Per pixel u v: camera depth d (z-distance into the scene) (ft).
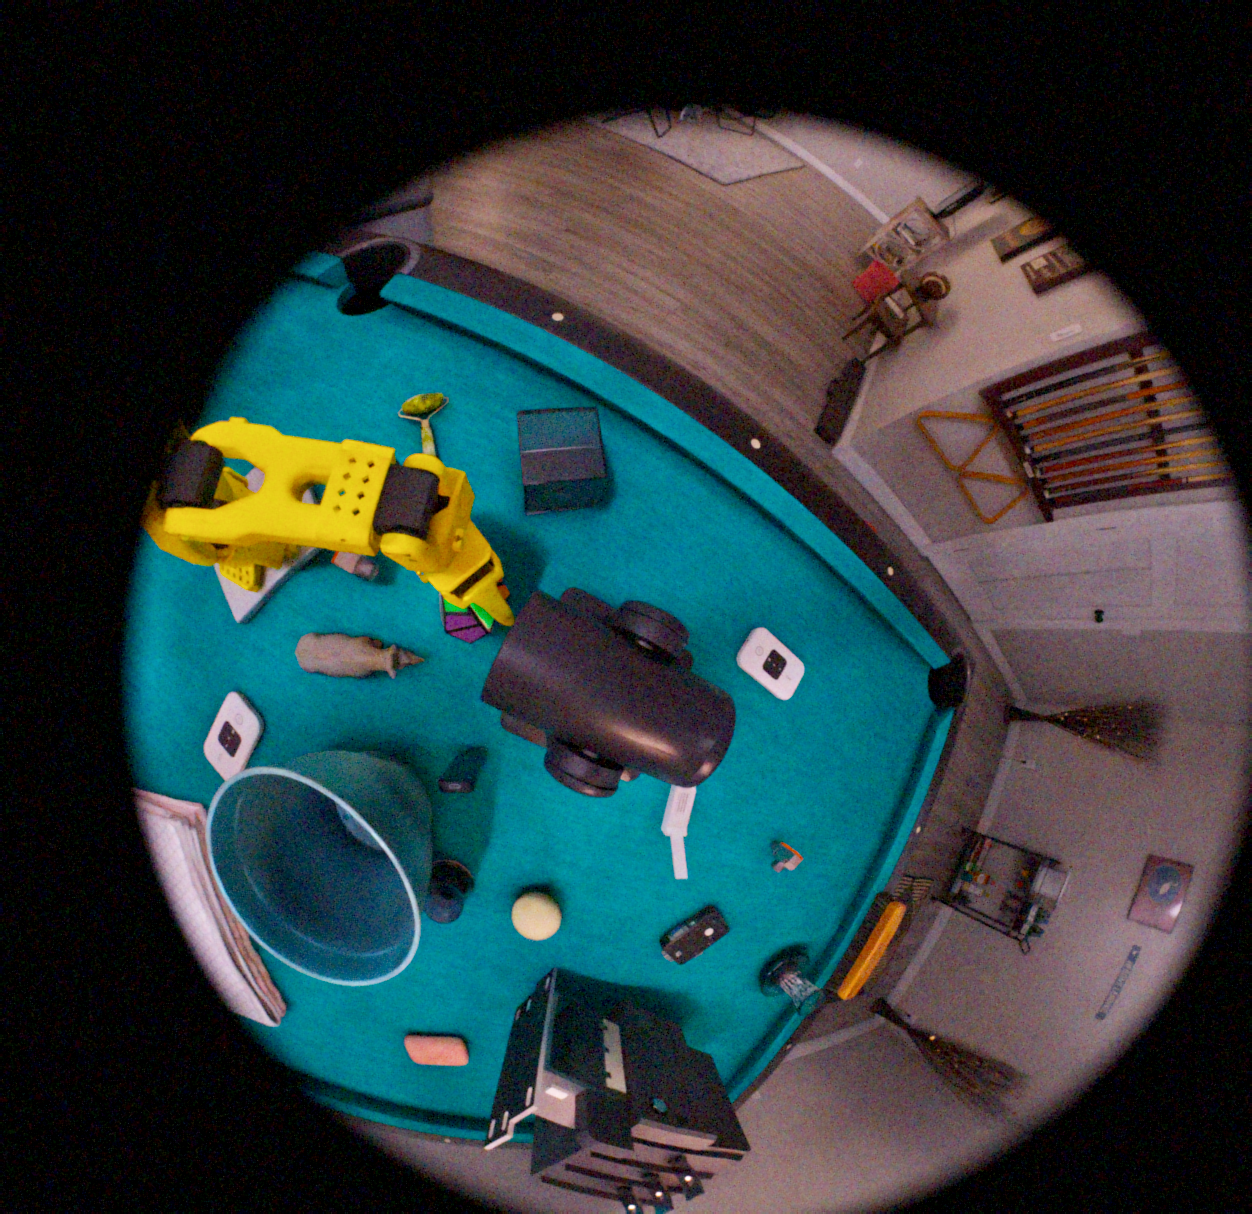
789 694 1.542
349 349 0.668
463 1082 0.958
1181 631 2.879
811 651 1.633
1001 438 3.017
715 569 1.396
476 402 0.949
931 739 2.023
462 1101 0.934
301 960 0.403
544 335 0.900
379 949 0.568
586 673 0.676
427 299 0.678
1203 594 2.136
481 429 0.975
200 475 0.181
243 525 0.257
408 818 0.683
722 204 3.646
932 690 2.456
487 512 1.026
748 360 4.125
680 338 3.670
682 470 1.307
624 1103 0.675
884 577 1.656
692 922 1.429
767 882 1.634
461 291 0.727
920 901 7.163
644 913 1.361
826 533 1.468
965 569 5.650
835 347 4.882
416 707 0.974
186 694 0.519
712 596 1.398
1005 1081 3.449
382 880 0.798
